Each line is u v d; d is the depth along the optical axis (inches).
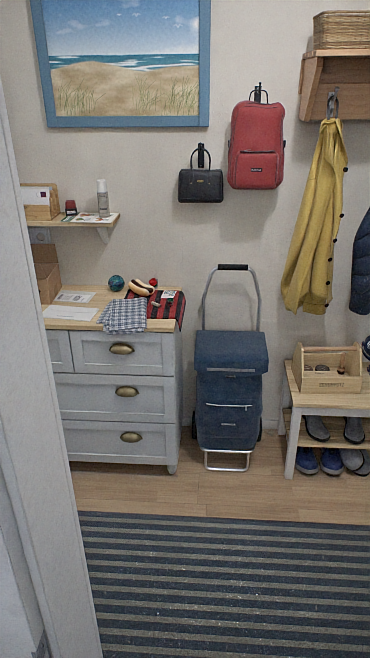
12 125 73.39
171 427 80.48
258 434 84.82
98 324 71.84
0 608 19.43
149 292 78.57
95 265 83.77
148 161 74.54
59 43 67.14
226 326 87.83
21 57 68.76
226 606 65.47
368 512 79.45
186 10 64.18
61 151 74.75
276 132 67.19
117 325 70.77
